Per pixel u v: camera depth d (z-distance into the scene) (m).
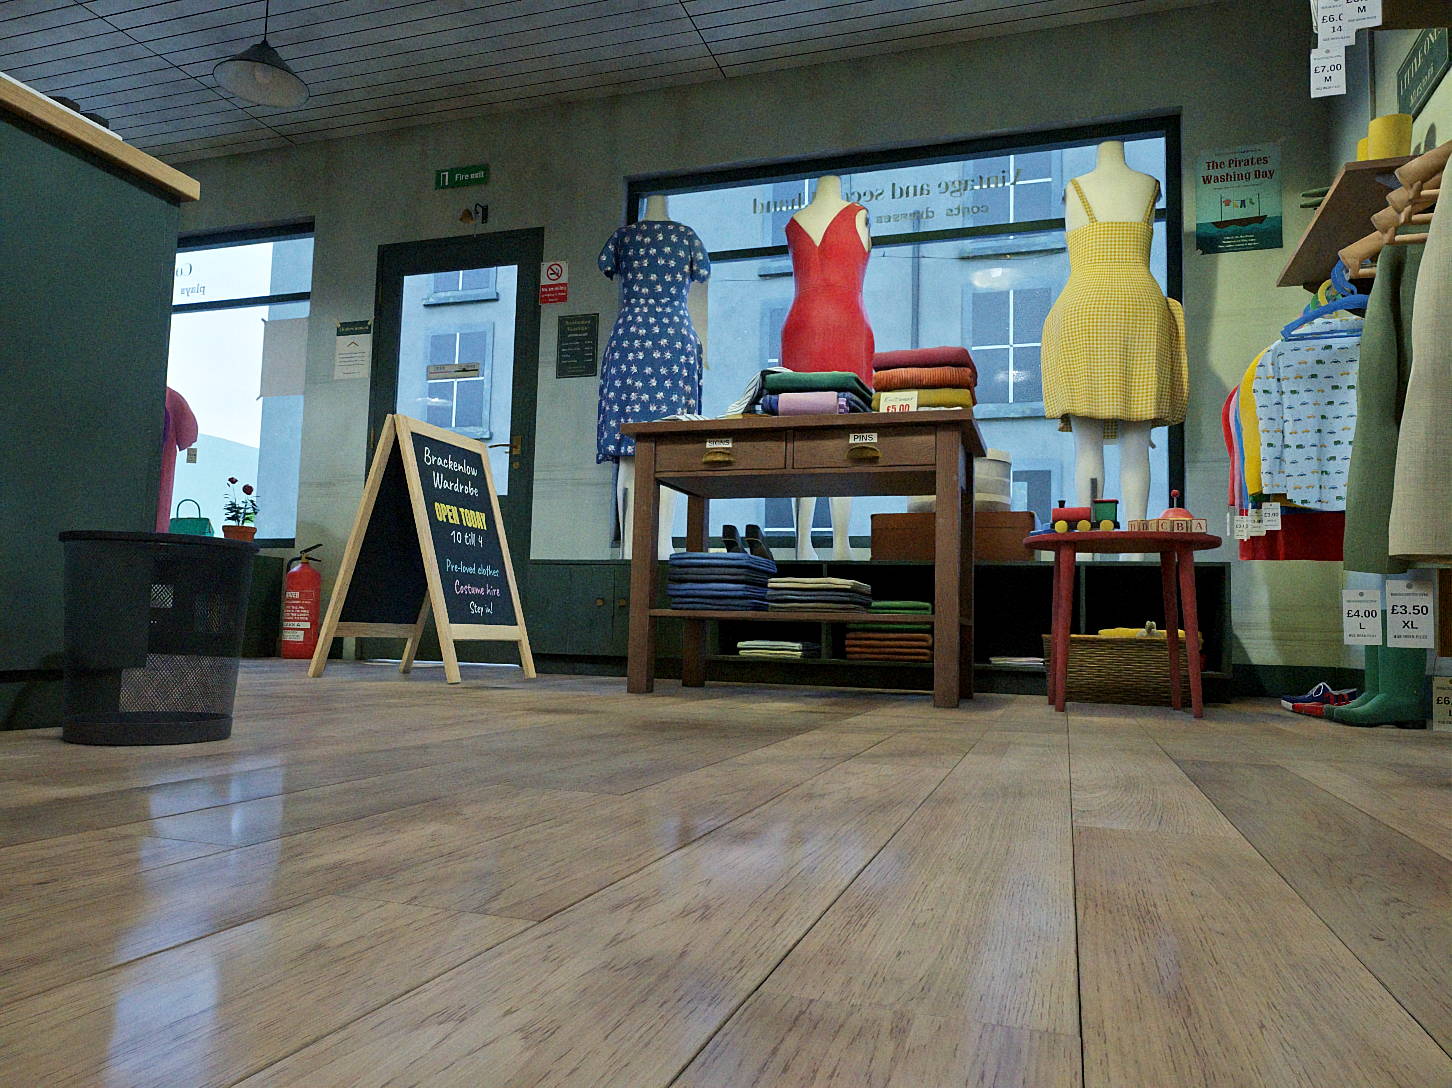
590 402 4.765
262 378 5.514
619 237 4.334
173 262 1.801
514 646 4.781
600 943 0.570
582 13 4.226
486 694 2.695
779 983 0.514
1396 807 1.158
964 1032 0.454
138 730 1.394
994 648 4.072
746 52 4.477
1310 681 3.718
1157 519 2.617
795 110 4.568
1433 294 1.081
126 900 0.629
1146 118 4.150
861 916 0.642
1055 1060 0.427
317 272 5.339
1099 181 3.719
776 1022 0.460
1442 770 1.542
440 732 1.685
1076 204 3.749
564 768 1.287
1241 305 3.916
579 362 4.798
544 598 4.040
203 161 5.658
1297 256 3.023
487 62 4.613
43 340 1.572
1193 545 2.691
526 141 5.003
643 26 4.305
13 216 1.527
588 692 2.910
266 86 3.981
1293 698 2.936
